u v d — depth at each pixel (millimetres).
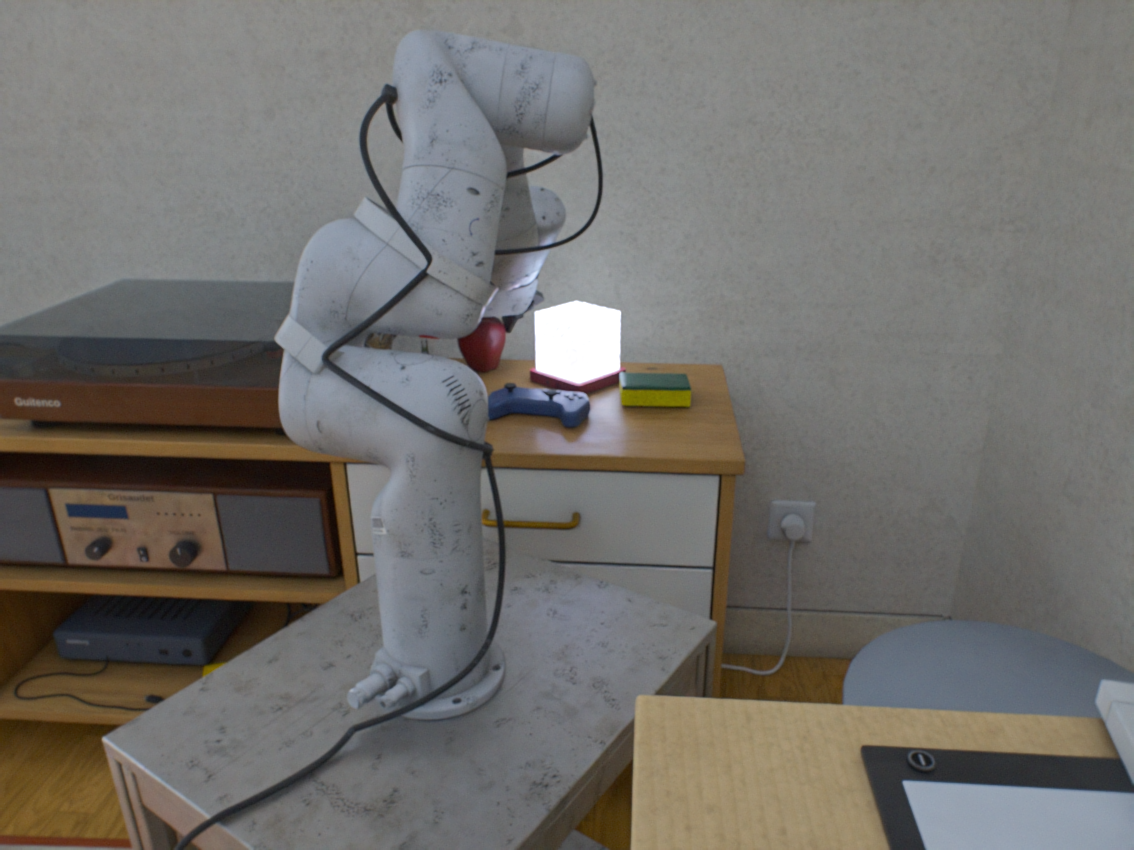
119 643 1409
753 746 450
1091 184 1162
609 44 1301
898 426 1502
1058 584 1220
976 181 1337
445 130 667
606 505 1115
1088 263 1164
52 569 1269
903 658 886
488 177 681
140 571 1265
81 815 1327
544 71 726
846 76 1294
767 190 1366
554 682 796
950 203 1353
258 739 727
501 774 691
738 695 1586
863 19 1263
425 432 654
